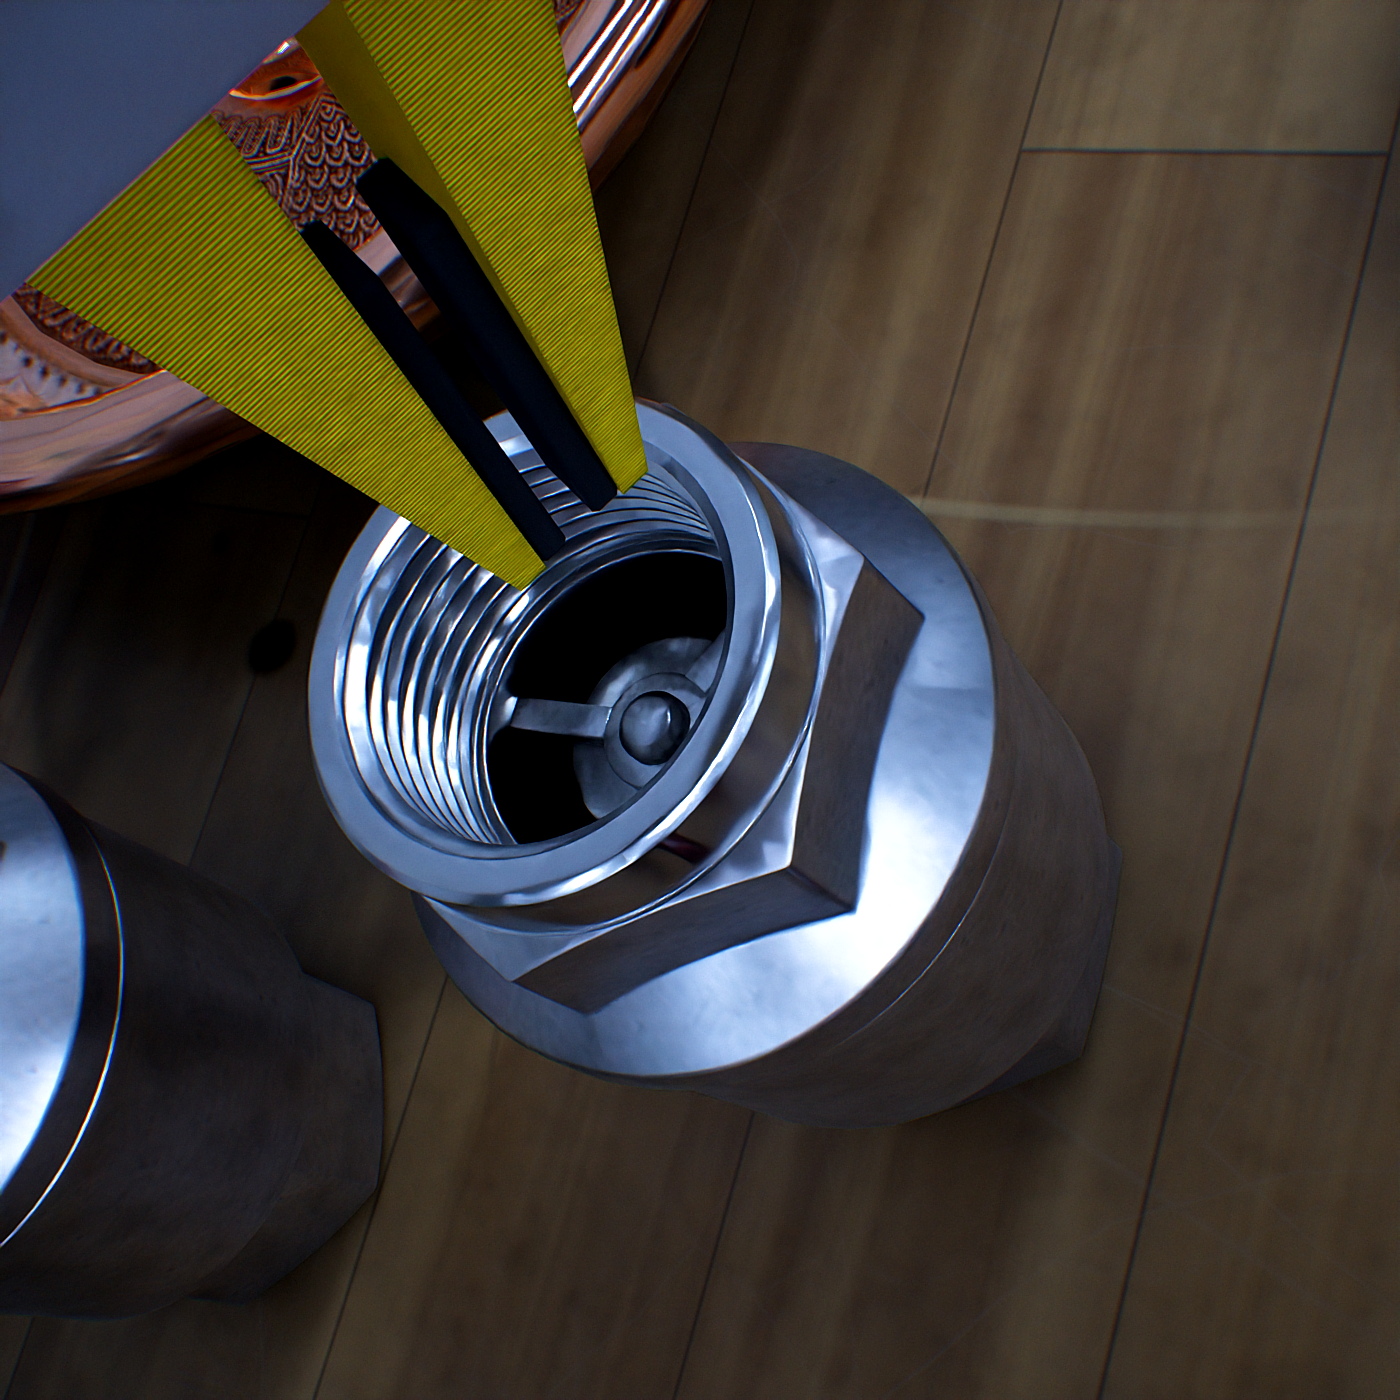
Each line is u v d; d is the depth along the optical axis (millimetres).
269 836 277
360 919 266
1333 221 240
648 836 148
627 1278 235
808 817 155
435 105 86
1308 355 236
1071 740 200
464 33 84
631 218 285
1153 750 229
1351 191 240
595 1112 243
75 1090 197
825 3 283
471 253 99
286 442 95
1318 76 247
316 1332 249
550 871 150
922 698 166
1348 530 227
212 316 85
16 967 197
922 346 258
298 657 285
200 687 290
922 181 266
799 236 272
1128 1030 220
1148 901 223
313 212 310
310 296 89
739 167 280
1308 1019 212
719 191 280
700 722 149
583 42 243
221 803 282
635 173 287
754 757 150
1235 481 235
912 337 259
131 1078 205
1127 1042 219
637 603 193
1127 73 258
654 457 159
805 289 269
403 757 167
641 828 148
